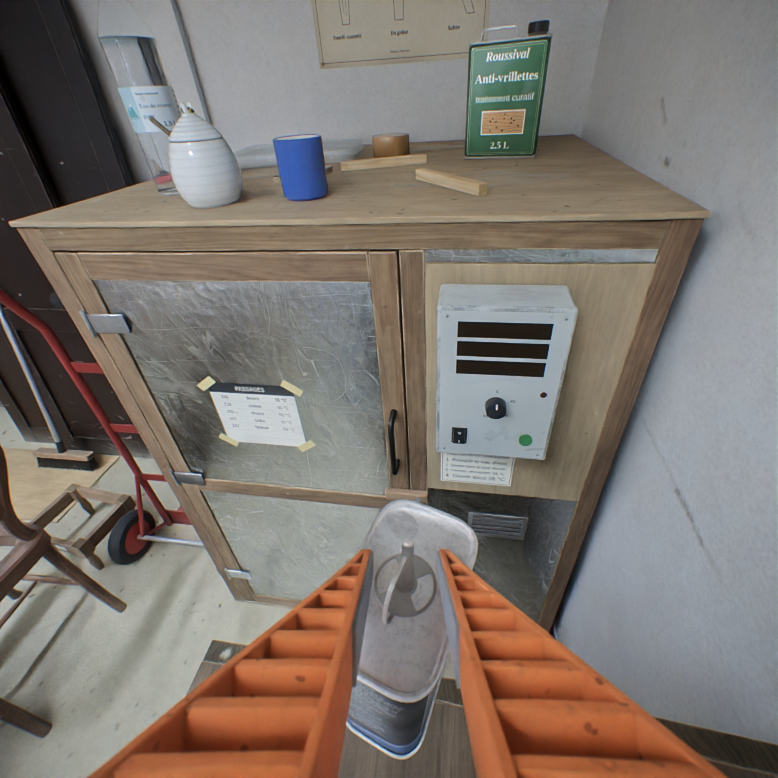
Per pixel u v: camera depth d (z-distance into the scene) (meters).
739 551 0.483
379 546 0.182
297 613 0.115
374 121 1.315
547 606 1.147
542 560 1.030
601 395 0.708
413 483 0.928
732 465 0.499
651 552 0.689
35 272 1.654
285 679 0.090
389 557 0.178
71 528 1.760
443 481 0.905
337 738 0.084
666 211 0.532
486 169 0.848
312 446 0.914
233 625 1.398
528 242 0.580
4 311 1.762
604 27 1.096
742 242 0.502
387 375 0.760
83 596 1.517
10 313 1.761
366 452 0.900
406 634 0.156
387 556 0.179
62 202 1.529
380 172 0.891
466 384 0.639
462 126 1.285
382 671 0.147
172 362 0.835
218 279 0.698
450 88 1.233
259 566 1.291
